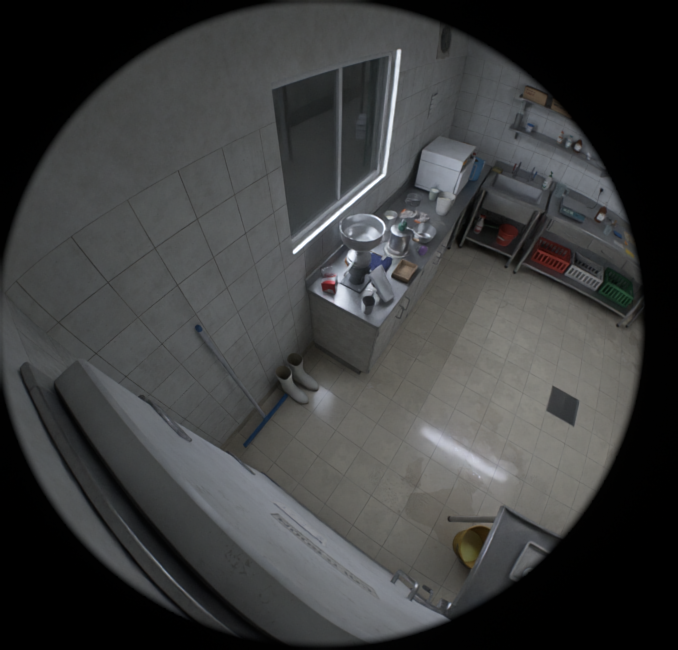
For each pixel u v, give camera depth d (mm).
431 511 1946
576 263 3056
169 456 393
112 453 361
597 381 2438
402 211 2571
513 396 2420
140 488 336
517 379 2511
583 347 2666
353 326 2068
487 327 2857
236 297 1484
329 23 1026
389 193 2531
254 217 1310
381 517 1943
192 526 312
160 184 872
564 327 2819
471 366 2611
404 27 1425
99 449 364
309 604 266
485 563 1128
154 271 1015
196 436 862
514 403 2382
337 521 1940
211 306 1361
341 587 411
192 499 330
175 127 812
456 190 2576
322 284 1984
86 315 866
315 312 2278
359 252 1831
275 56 943
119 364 1066
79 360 452
